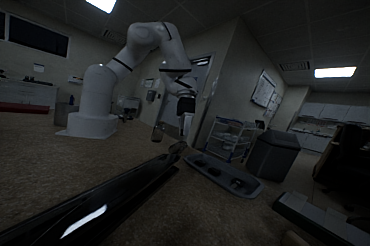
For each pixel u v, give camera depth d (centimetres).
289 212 18.5
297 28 171.8
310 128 433.6
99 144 33.3
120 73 47.4
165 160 22.6
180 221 15.3
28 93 244.2
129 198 12.5
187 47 240.4
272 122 443.4
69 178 19.1
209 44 200.5
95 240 11.0
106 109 39.4
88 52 314.9
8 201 14.0
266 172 159.4
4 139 27.0
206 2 156.9
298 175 195.7
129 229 13.3
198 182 24.2
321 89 402.3
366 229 104.8
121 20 226.7
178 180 23.7
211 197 20.6
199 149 217.3
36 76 276.2
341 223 17.3
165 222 14.9
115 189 13.5
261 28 184.0
